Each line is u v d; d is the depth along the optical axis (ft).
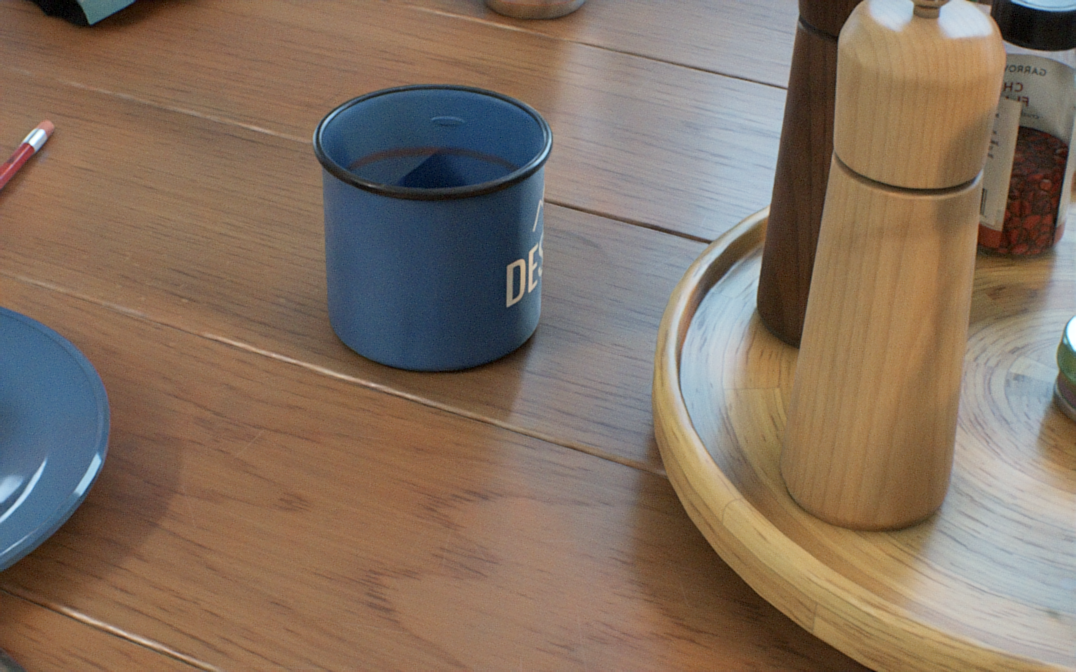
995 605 1.895
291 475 2.212
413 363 2.370
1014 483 2.063
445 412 2.320
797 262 2.224
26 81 3.071
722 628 1.999
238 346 2.441
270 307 2.510
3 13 3.300
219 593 2.037
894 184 1.790
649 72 3.114
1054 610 1.887
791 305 2.253
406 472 2.220
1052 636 1.855
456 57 3.153
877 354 1.881
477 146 2.492
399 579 2.061
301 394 2.348
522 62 3.139
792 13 3.326
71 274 2.574
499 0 3.256
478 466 2.231
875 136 1.774
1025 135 2.475
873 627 1.841
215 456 2.240
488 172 2.505
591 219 2.711
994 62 1.742
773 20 3.299
